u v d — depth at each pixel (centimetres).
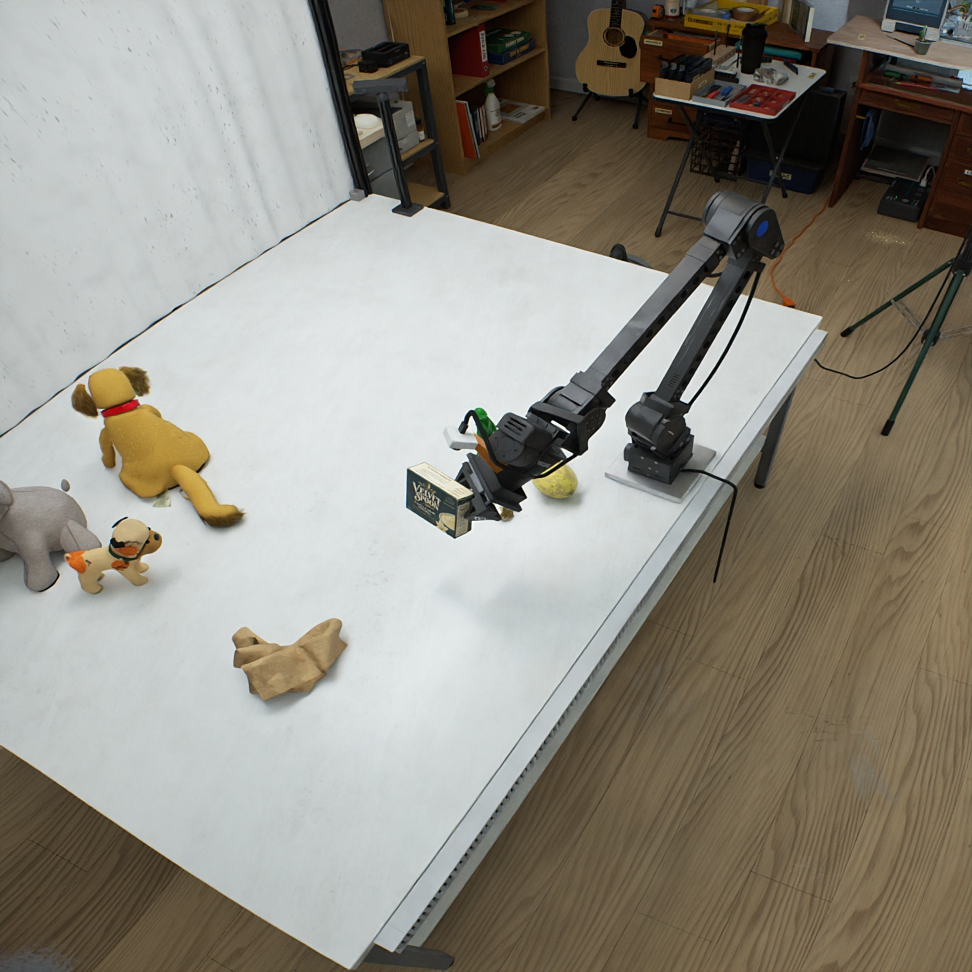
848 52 348.1
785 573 215.9
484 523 138.4
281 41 164.1
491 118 367.2
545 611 126.8
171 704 114.5
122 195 150.8
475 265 190.4
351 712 114.8
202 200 168.9
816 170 338.7
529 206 339.9
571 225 330.5
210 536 135.2
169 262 169.3
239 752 110.2
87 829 164.3
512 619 125.7
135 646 120.6
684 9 331.3
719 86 277.6
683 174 362.0
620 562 133.5
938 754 183.0
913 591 213.1
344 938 94.2
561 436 108.8
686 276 110.0
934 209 325.5
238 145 169.4
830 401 262.6
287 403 157.3
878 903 160.6
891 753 183.0
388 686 117.7
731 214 108.3
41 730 110.2
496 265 190.6
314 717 114.2
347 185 207.1
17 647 119.2
